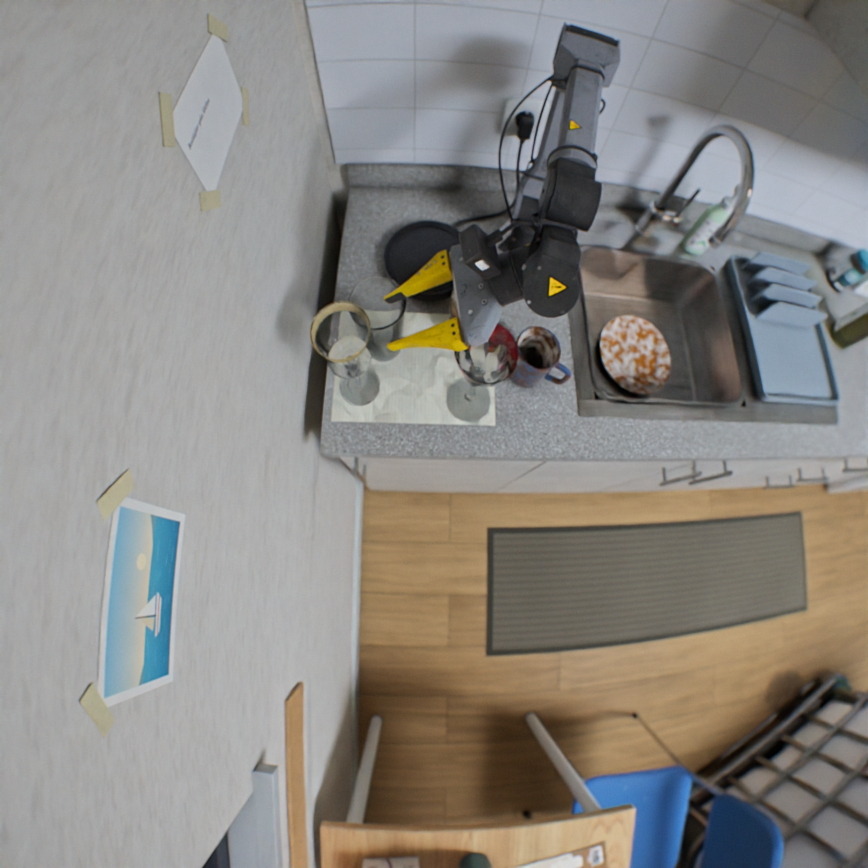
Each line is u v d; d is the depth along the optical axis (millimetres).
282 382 648
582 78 401
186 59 275
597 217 873
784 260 784
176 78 268
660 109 628
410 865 634
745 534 1577
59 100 161
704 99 585
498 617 1481
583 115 398
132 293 266
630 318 960
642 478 1158
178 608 331
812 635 1458
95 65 180
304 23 516
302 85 598
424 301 797
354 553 1450
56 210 179
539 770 1329
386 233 837
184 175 313
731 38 462
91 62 176
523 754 1347
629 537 1568
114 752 213
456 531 1565
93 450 232
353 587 1420
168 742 281
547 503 1601
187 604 347
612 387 931
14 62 125
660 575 1530
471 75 613
